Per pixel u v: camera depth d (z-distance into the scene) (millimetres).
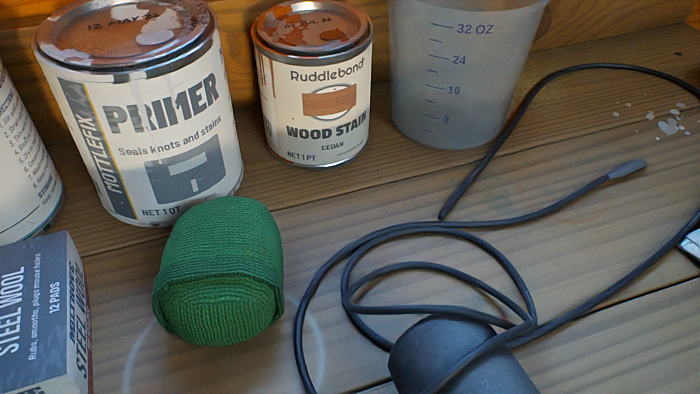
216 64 341
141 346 315
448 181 417
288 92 378
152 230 379
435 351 252
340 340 318
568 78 522
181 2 357
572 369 306
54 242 318
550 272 355
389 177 420
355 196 404
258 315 290
